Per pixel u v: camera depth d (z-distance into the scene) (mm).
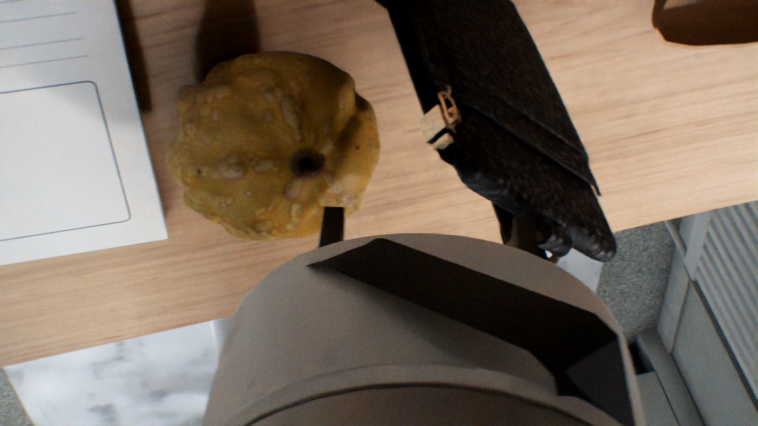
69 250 419
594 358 146
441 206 465
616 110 441
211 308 486
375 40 384
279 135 331
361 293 175
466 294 163
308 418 138
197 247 451
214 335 670
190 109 349
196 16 359
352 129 338
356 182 341
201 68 377
